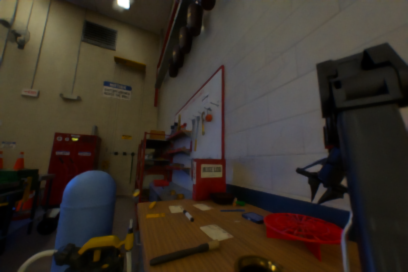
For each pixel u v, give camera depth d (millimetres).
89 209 1414
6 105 4063
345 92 205
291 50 855
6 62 4178
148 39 6030
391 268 124
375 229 138
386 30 527
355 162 168
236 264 304
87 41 5054
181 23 2862
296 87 809
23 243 2133
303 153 746
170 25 3932
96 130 4859
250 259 331
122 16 5498
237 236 562
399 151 153
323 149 669
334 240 445
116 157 4994
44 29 4619
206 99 1789
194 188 1099
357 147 173
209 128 1652
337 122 220
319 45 722
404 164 147
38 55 4471
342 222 573
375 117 176
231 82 1380
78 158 3995
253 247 490
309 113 737
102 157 4828
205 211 846
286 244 512
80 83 4849
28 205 3496
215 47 1745
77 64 4885
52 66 4602
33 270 1616
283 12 927
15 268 1640
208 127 1676
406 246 125
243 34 1278
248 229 624
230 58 1431
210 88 1717
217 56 1679
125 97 5363
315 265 407
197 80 2186
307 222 563
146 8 5196
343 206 591
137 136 5360
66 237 1338
